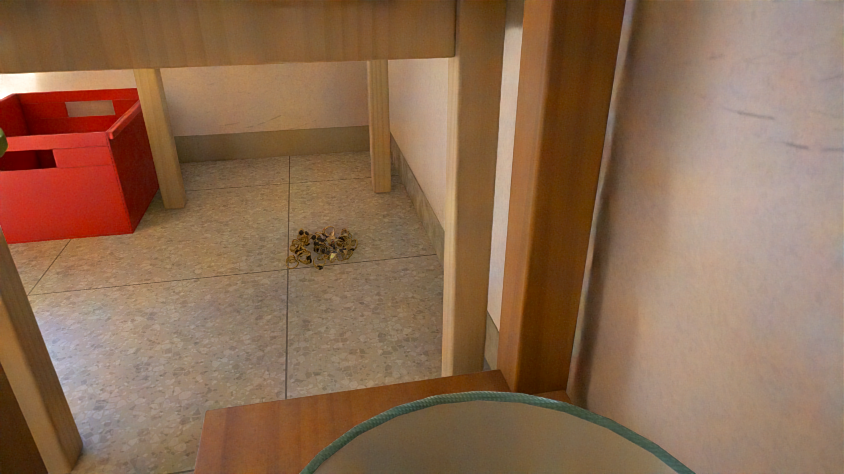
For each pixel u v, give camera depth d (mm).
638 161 354
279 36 440
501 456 246
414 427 223
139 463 588
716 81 280
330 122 1453
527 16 343
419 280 913
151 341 772
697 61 293
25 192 993
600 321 422
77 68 422
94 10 408
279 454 387
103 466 584
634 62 348
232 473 373
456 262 555
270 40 440
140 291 885
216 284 903
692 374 320
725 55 273
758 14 251
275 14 433
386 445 222
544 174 353
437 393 440
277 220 1118
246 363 730
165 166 1125
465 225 538
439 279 916
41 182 991
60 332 790
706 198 295
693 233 308
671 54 313
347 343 767
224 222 1110
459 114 488
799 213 239
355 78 1416
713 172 288
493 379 454
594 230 418
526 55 350
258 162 1425
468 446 242
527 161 364
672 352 337
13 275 501
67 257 984
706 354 307
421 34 461
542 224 370
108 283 907
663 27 317
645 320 362
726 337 290
